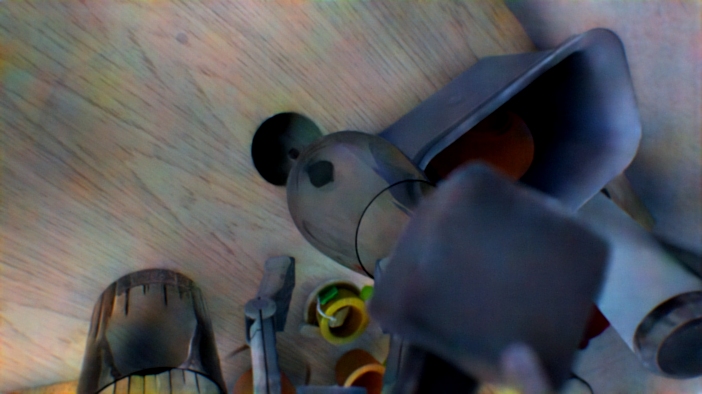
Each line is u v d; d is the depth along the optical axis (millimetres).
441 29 467
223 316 461
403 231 79
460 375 70
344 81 443
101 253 403
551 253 61
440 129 394
